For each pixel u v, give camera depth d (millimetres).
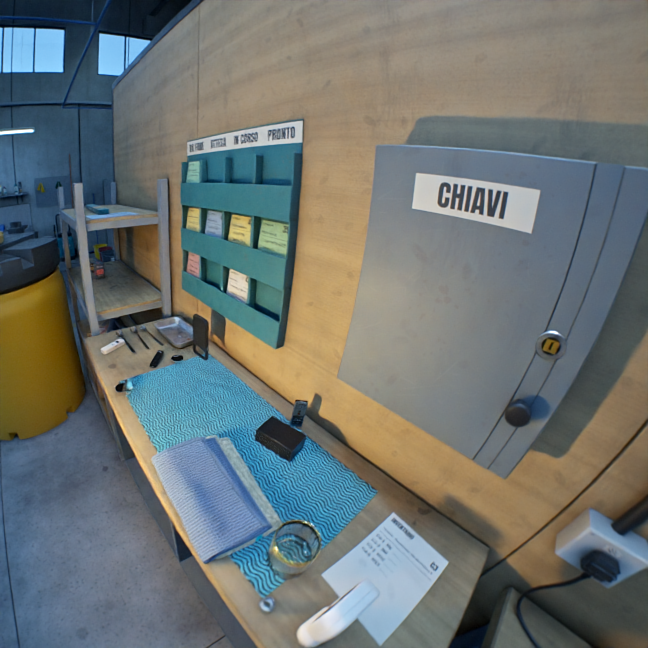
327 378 663
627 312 173
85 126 5333
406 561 340
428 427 361
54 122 4964
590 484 201
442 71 309
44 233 5626
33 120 4724
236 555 398
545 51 185
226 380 887
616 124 150
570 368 191
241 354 968
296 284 702
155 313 1624
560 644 160
